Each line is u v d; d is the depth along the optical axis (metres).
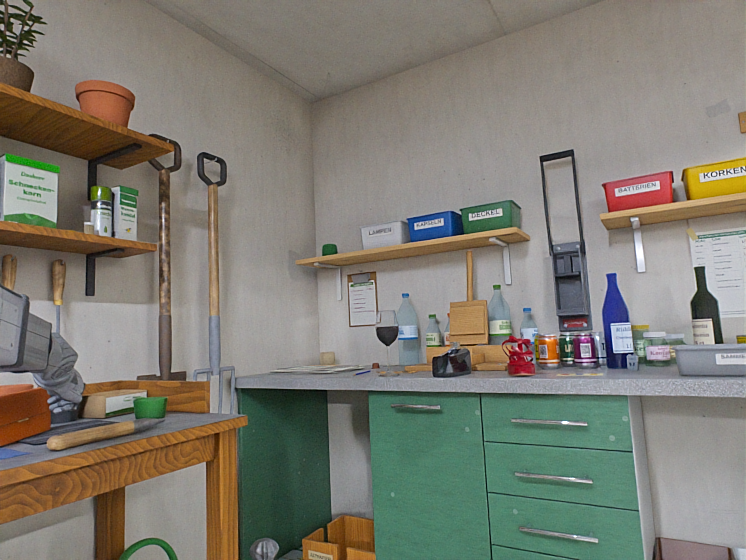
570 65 1.953
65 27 1.527
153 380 1.591
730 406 1.612
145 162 1.724
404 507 1.552
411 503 1.541
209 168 1.974
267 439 2.049
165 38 1.850
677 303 1.709
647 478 1.634
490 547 1.409
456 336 1.928
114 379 1.551
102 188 1.446
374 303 2.332
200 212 1.912
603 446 1.277
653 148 1.782
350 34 2.043
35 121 1.264
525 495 1.367
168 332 1.627
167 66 1.846
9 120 1.252
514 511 1.379
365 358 2.341
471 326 1.891
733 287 1.630
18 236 1.233
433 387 1.489
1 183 1.235
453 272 2.143
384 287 2.316
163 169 1.690
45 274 1.406
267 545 1.455
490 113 2.110
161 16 1.845
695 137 1.717
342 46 2.124
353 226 2.432
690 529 1.643
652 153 1.782
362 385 1.618
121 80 1.675
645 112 1.804
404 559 1.539
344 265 2.429
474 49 2.170
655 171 1.773
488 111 2.115
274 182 2.309
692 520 1.642
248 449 1.953
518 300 1.990
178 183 1.836
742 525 1.574
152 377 1.588
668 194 1.577
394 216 2.316
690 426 1.663
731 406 1.610
